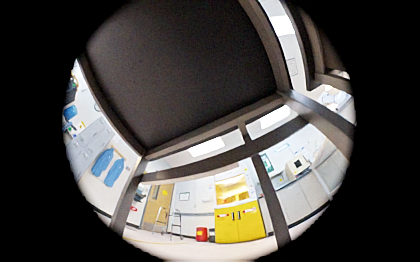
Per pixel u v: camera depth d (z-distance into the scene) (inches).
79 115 39.67
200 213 81.93
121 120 15.11
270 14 45.78
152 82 12.21
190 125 15.95
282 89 11.52
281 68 9.51
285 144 102.84
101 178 43.54
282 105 14.34
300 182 45.42
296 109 9.41
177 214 87.55
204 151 127.77
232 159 10.15
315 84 11.72
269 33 7.30
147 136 17.07
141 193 74.50
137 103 13.64
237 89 13.19
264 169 9.15
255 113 12.90
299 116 9.08
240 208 55.72
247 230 37.65
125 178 67.98
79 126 38.22
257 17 6.49
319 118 5.65
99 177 42.12
